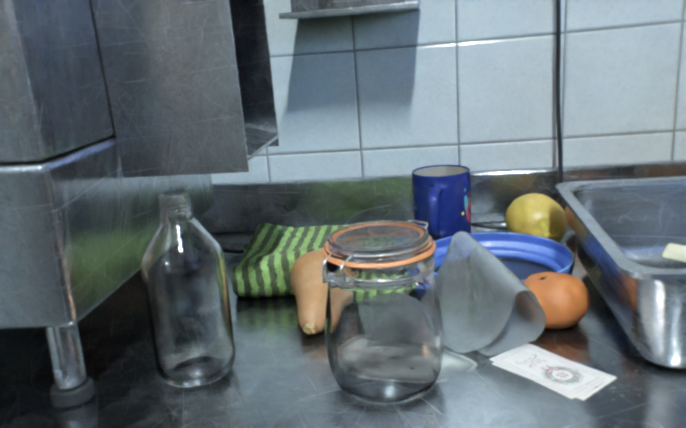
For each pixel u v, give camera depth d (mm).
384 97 1053
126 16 633
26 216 558
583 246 787
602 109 1022
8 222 562
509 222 920
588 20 992
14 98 532
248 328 750
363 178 1068
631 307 609
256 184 1090
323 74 1055
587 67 1009
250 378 642
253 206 1099
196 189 884
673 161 1012
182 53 636
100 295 625
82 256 596
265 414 581
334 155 1087
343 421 561
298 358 673
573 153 1044
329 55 1046
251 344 711
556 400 570
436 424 548
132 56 642
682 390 575
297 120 1079
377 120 1064
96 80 635
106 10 633
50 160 562
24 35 530
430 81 1039
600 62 1005
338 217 1087
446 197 950
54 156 574
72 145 589
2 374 696
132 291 891
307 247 906
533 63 1015
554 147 1045
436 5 1009
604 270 695
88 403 625
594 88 1015
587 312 728
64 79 582
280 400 600
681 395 568
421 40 1025
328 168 1094
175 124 655
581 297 678
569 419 544
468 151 1061
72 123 590
